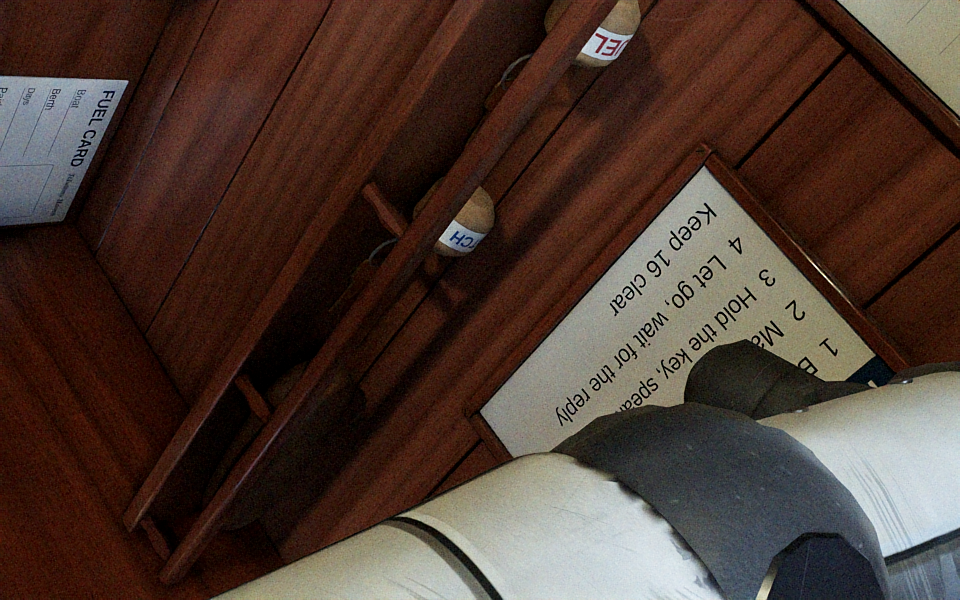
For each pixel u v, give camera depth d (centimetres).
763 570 7.0
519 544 6.7
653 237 52.4
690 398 18.2
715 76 49.7
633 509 7.1
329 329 63.4
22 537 66.7
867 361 46.5
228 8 71.2
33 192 81.0
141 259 82.4
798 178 47.9
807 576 7.2
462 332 62.2
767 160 48.7
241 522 69.6
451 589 6.3
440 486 65.3
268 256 72.5
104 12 71.1
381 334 66.6
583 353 56.2
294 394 57.4
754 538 7.1
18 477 69.3
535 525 6.9
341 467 71.0
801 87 47.1
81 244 86.2
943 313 44.7
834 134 46.5
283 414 58.3
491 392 60.2
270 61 69.3
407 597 6.2
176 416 79.7
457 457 64.0
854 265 46.9
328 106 66.5
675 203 51.3
